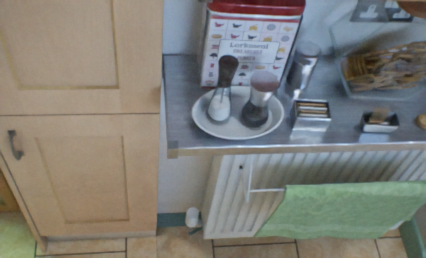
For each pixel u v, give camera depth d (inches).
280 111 41.69
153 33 38.06
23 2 34.79
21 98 43.00
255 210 63.55
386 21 44.00
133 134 49.24
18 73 40.76
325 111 41.75
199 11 41.39
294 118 41.17
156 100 45.04
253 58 40.13
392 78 43.70
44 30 37.14
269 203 62.71
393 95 45.36
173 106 41.99
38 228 65.42
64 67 40.69
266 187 58.88
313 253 76.68
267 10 35.90
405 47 47.68
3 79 40.76
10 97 42.74
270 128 40.77
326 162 54.78
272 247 76.53
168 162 61.46
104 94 43.62
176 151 39.82
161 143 57.70
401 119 43.85
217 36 37.90
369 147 42.49
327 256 76.65
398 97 45.28
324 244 77.72
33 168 52.78
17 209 72.52
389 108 44.43
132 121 47.39
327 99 44.25
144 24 37.20
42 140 49.11
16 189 56.04
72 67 40.78
